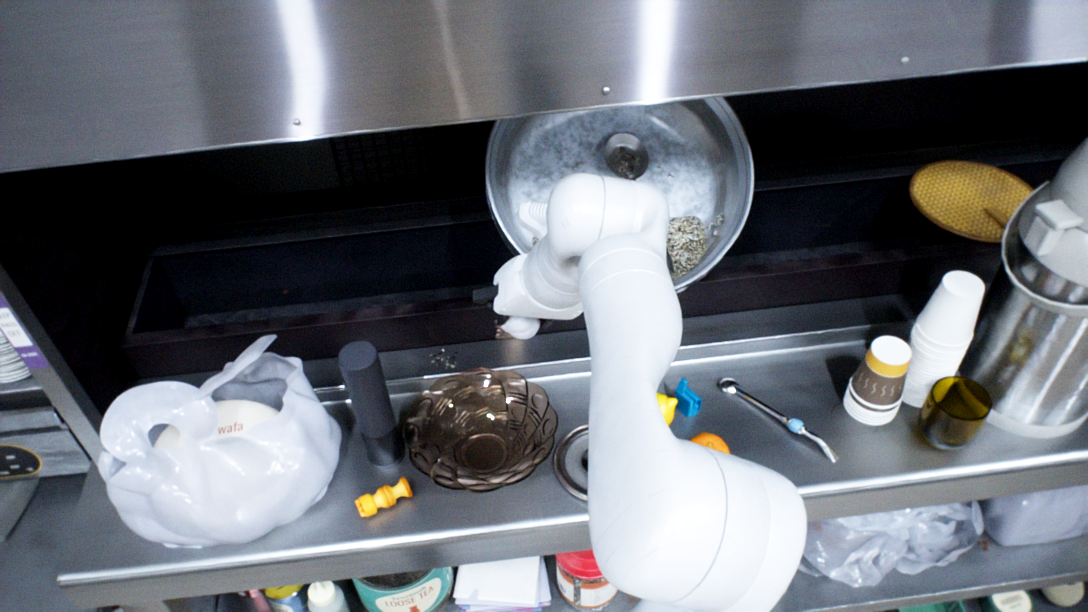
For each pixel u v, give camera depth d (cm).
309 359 129.7
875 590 151.6
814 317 130.3
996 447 115.1
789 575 45.7
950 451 115.1
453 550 112.3
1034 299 102.5
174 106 81.1
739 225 116.1
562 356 127.5
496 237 144.1
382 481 116.8
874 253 128.8
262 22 76.0
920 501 116.3
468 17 77.6
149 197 140.4
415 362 128.2
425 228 141.1
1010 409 114.4
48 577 122.1
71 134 82.0
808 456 115.9
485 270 149.2
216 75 79.3
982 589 151.5
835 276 128.8
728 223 118.9
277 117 83.1
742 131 118.9
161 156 135.1
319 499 115.3
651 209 68.8
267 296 148.3
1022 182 137.6
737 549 44.0
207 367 128.7
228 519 106.3
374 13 76.4
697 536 43.1
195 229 137.9
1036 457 113.6
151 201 141.0
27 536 127.1
